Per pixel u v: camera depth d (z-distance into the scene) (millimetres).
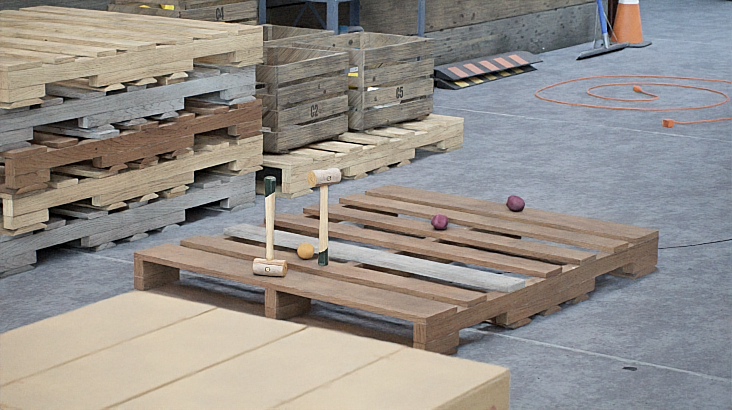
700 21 11747
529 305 4706
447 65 8872
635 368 4340
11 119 5034
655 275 5222
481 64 9008
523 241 5094
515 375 4272
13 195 5055
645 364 4372
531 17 9905
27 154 5052
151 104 5538
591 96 8540
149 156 5529
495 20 9562
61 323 2489
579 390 4167
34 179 5091
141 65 5455
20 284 5026
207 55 5727
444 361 2343
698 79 9123
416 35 8882
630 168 6806
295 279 4645
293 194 6195
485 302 4524
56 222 5252
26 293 4933
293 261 4831
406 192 5730
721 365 4373
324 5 8153
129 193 5488
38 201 5145
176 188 5681
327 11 7519
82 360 2326
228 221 5833
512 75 9174
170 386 2223
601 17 9977
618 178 6614
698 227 5842
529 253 4997
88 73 5254
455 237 5148
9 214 5068
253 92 5973
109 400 2170
